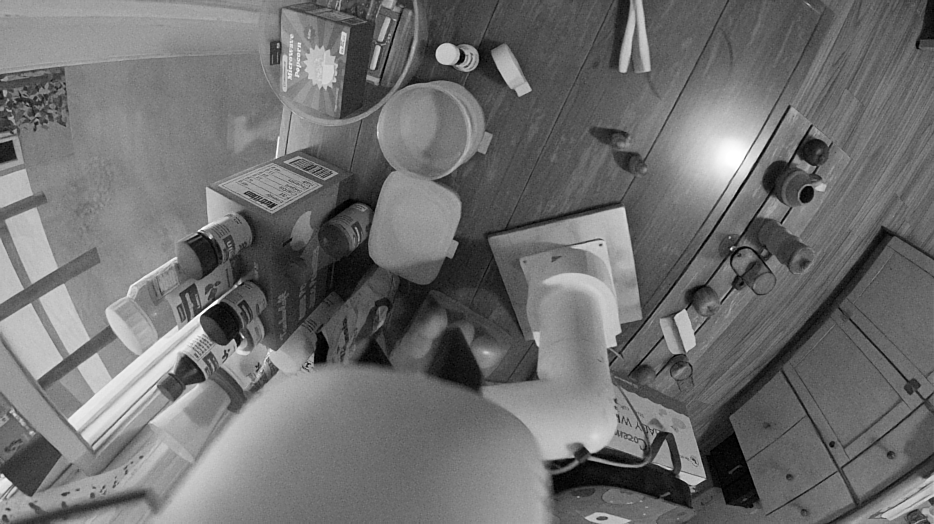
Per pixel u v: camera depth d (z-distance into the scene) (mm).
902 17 751
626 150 441
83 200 270
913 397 742
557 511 727
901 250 982
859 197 1097
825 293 1319
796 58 345
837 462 913
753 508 1568
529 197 490
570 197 482
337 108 369
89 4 156
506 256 519
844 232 1176
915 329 830
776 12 325
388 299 550
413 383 53
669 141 426
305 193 410
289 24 310
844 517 763
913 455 654
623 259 495
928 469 580
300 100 372
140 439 417
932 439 617
